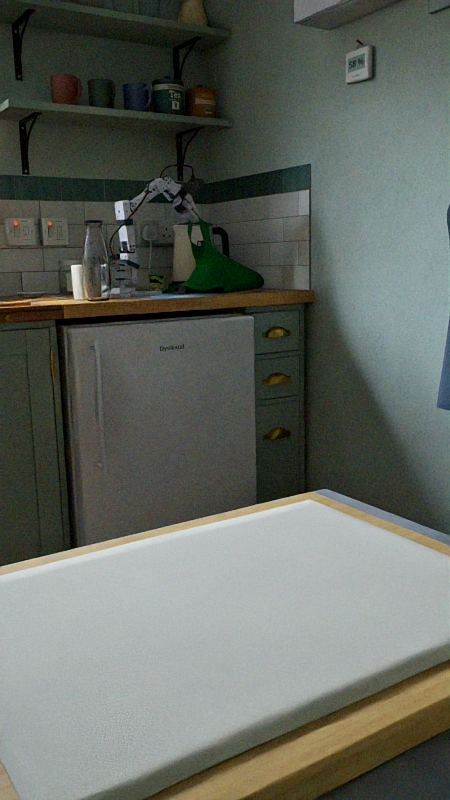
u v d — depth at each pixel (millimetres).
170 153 2545
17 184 2272
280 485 2274
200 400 1991
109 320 1948
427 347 1863
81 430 1817
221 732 282
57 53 2286
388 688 310
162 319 1964
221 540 474
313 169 2151
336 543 465
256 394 2172
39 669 328
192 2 2342
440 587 400
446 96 1720
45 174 2322
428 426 1893
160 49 2468
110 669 327
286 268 2306
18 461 1815
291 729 283
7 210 2267
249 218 2443
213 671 323
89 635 357
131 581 417
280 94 2238
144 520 1952
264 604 385
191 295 2052
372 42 1895
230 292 2146
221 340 1999
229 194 2526
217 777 260
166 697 305
